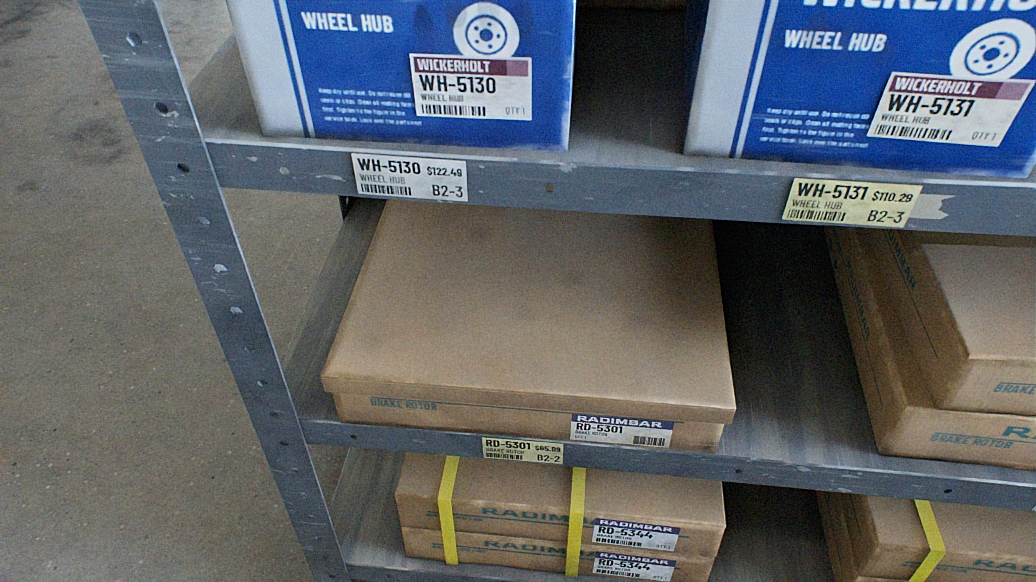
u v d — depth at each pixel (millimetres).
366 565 777
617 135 437
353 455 870
